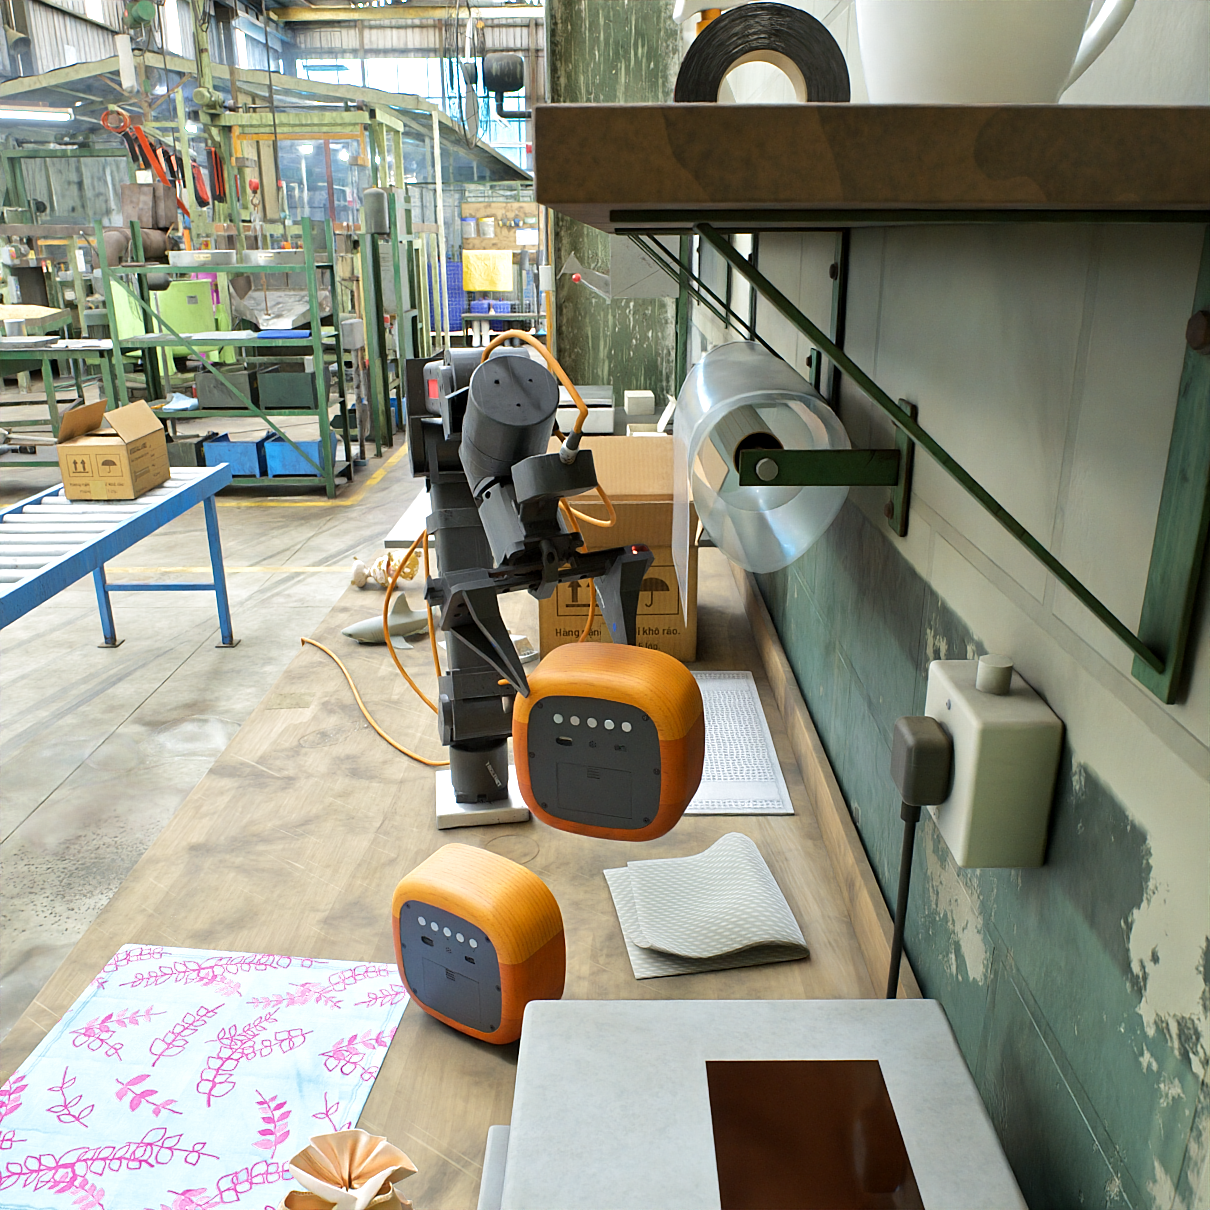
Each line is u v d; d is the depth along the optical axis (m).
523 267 13.754
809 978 0.839
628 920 0.905
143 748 2.995
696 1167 0.476
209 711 3.230
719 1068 0.534
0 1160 0.670
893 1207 0.456
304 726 1.278
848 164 0.277
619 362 3.822
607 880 0.963
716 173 0.278
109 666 3.574
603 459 1.704
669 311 3.762
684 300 3.038
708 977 0.841
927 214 0.342
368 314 6.646
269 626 3.938
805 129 0.274
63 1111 0.709
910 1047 0.547
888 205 0.302
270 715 1.308
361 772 1.167
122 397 5.672
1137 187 0.278
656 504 1.317
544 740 0.709
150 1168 0.665
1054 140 0.275
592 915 0.919
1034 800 0.519
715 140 0.275
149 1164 0.668
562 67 3.500
